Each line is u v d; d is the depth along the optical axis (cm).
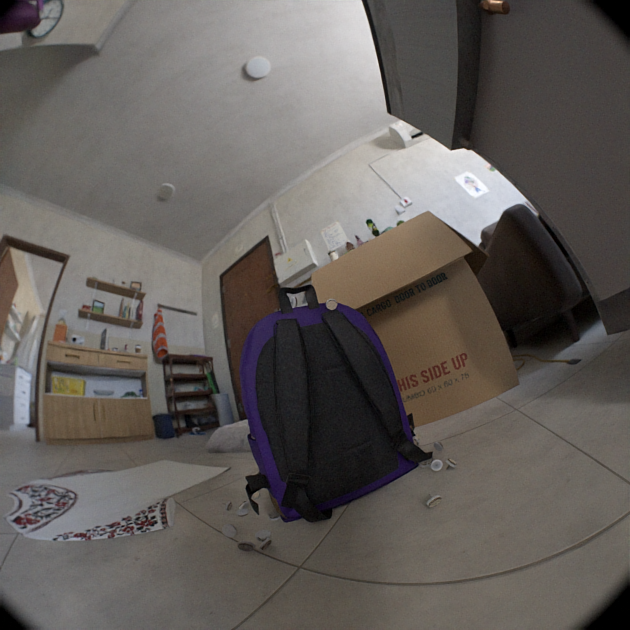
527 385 33.3
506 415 28.4
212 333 260.5
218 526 21.3
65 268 118.4
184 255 289.6
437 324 58.1
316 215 200.0
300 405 28.3
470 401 46.2
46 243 96.1
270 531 20.3
